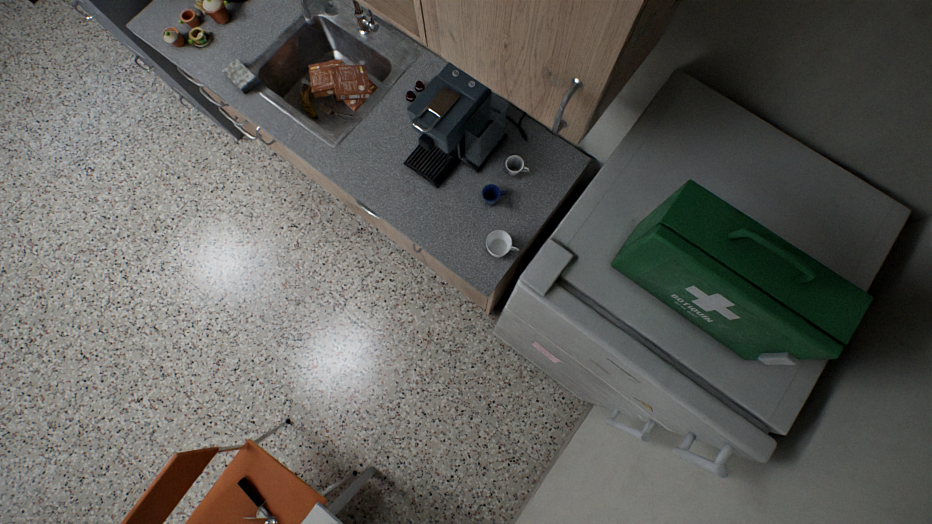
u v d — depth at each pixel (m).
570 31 0.656
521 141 1.511
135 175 2.463
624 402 1.233
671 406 0.863
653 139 0.907
